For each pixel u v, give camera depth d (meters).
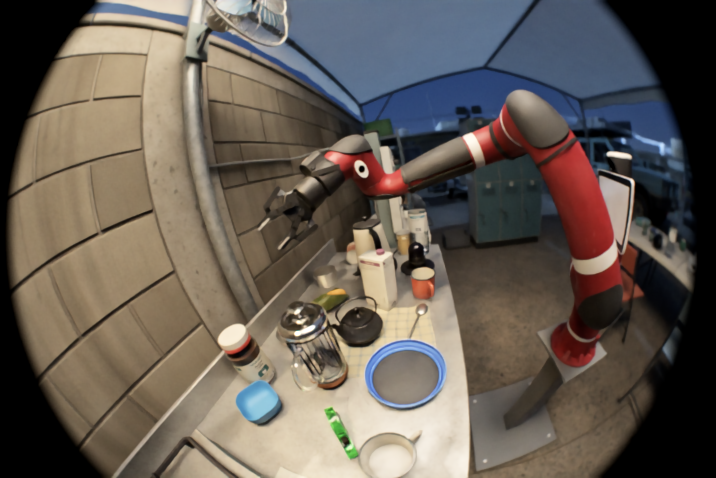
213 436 0.219
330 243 1.113
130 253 0.313
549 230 2.355
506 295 1.539
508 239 2.367
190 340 0.452
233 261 0.565
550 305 1.155
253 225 0.826
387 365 0.405
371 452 0.205
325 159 0.434
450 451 0.174
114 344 0.201
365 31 1.005
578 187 0.159
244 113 0.757
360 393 0.349
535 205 2.038
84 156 0.142
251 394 0.342
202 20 0.302
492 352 1.062
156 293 0.379
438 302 0.580
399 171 0.499
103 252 0.228
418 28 0.996
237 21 0.292
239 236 0.748
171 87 0.372
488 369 0.950
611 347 0.390
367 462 0.184
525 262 1.883
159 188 0.410
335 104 1.920
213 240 0.519
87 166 0.161
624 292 0.382
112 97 0.171
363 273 0.615
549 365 0.381
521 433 0.423
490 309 1.465
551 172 0.194
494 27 0.874
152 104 0.323
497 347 1.080
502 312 1.372
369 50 1.296
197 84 0.387
